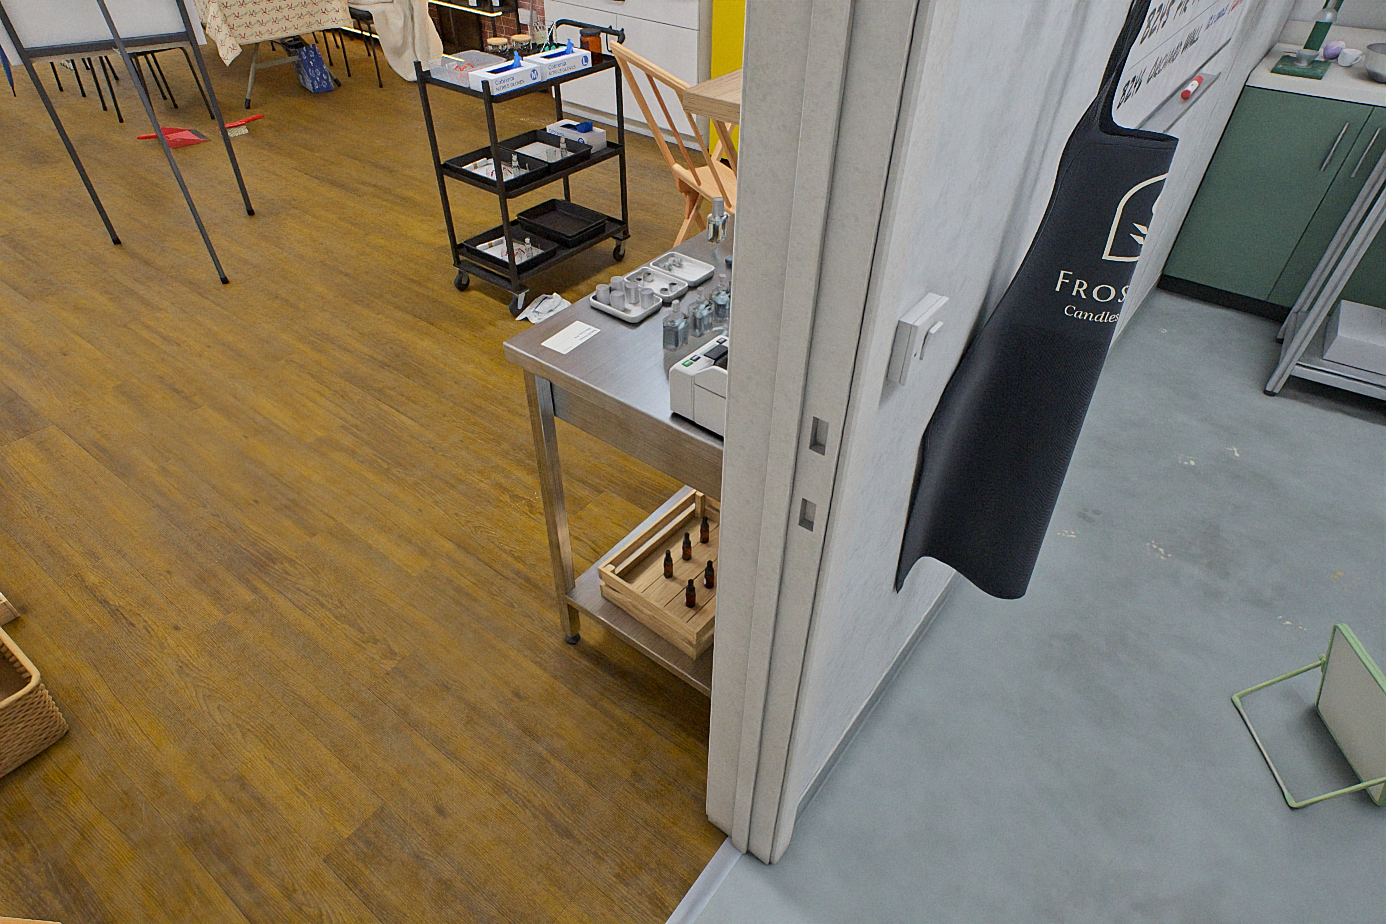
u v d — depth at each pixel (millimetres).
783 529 1055
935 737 1897
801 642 1182
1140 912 1617
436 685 1981
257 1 4914
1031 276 1174
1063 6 949
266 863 1658
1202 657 2087
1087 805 1780
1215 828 1749
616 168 4607
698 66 4496
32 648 2050
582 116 5284
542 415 1593
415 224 3988
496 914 1589
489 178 3030
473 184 3097
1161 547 2384
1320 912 1627
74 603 2159
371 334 3206
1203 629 2156
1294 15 3266
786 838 1645
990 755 1865
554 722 1908
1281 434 2809
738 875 1652
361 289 3481
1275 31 3119
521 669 2019
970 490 1472
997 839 1718
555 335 1535
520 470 2596
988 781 1817
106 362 3019
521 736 1879
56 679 1982
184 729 1883
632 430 1491
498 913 1591
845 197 761
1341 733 1879
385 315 3319
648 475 2588
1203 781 1829
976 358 1236
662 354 1492
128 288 3443
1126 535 2419
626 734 1887
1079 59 1096
